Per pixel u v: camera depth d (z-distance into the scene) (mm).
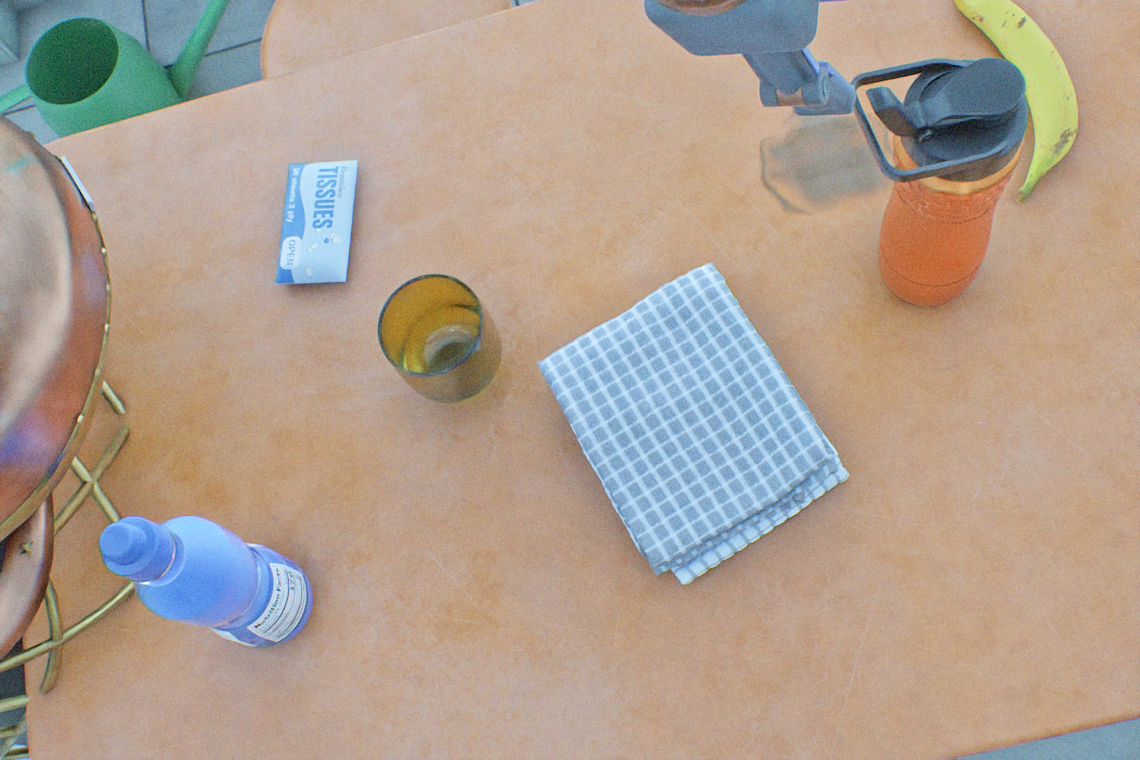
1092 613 833
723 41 459
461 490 938
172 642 940
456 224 1011
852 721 838
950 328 912
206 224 1053
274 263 1029
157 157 1083
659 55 1027
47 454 830
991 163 712
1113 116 941
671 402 860
